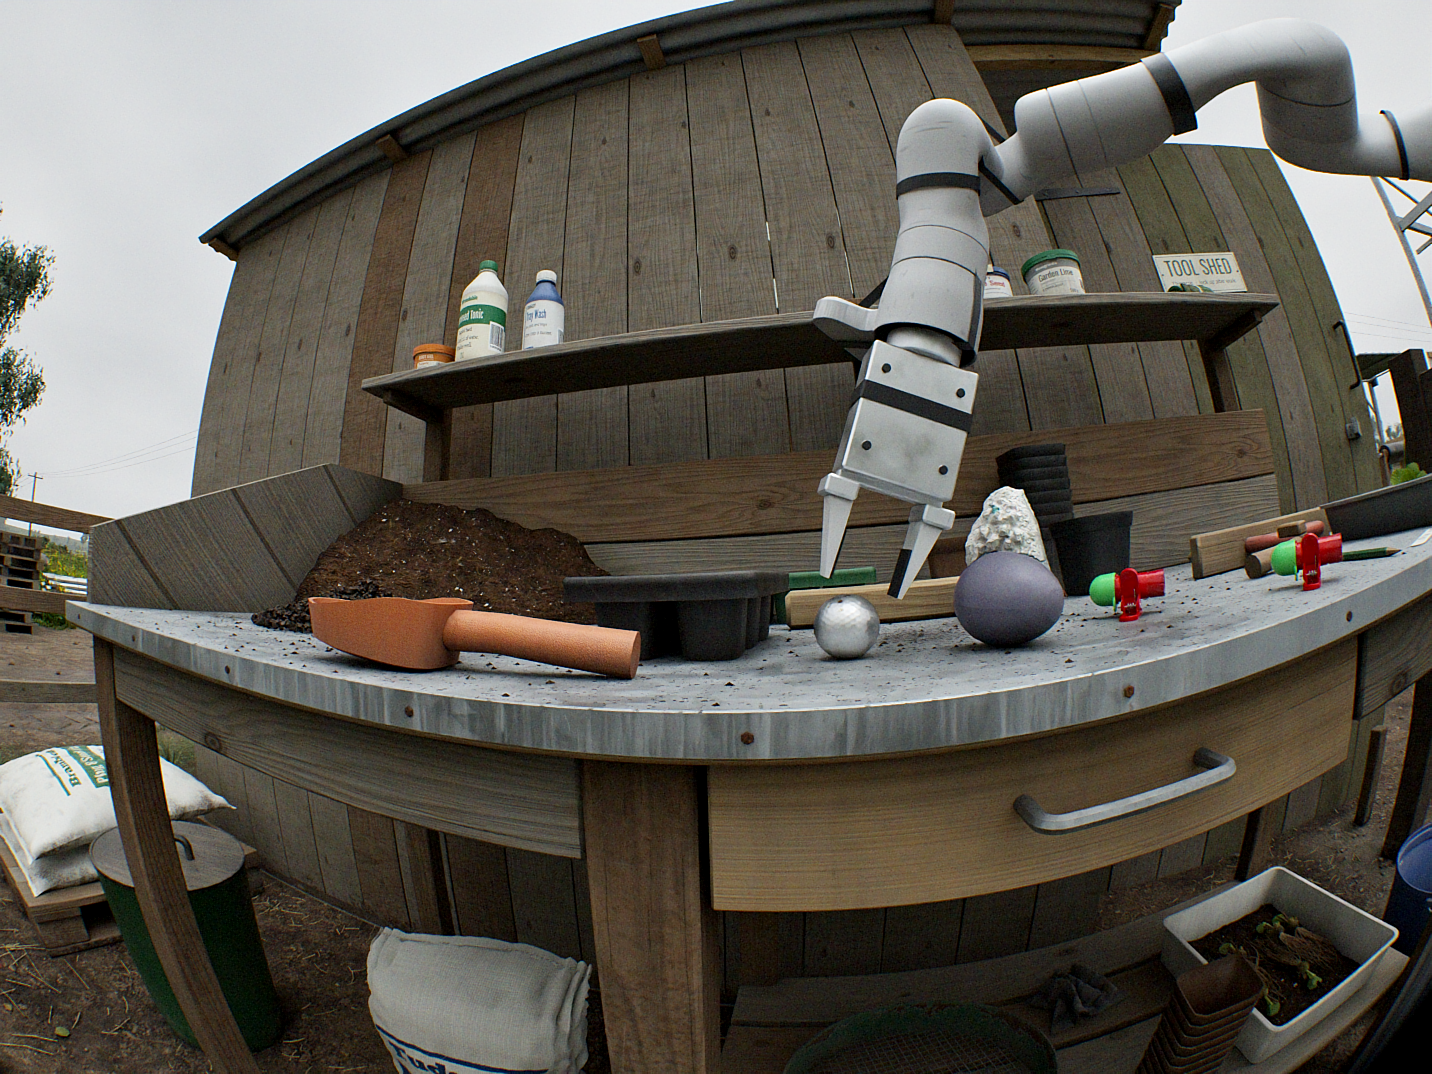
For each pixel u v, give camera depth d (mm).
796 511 876
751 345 852
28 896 318
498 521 959
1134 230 1138
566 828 259
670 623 456
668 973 222
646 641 398
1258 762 169
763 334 815
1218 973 205
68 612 372
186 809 866
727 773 245
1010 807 209
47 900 354
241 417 1396
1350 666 158
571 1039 443
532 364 890
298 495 781
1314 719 161
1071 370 924
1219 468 709
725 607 383
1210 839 748
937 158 352
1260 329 956
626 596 387
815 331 806
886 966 742
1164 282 1084
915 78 1141
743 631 398
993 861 203
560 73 1315
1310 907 253
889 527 838
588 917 890
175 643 309
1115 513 528
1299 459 863
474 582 817
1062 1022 378
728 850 235
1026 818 190
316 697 269
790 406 1036
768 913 695
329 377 1326
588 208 1244
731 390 1068
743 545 883
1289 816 646
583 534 946
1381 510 279
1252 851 478
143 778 373
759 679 296
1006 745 218
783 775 239
